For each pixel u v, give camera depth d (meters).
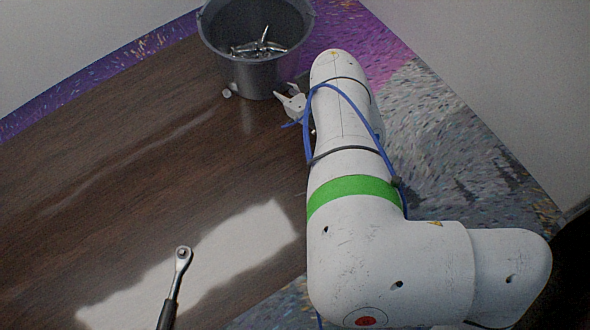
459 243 0.435
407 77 1.300
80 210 1.120
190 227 1.096
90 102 1.280
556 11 0.799
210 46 1.070
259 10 1.257
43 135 1.231
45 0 1.062
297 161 1.176
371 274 0.422
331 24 1.402
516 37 0.945
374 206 0.479
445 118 1.233
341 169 0.529
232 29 1.280
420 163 1.168
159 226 1.098
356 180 0.510
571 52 0.820
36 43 1.151
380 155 0.565
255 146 1.199
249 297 1.015
